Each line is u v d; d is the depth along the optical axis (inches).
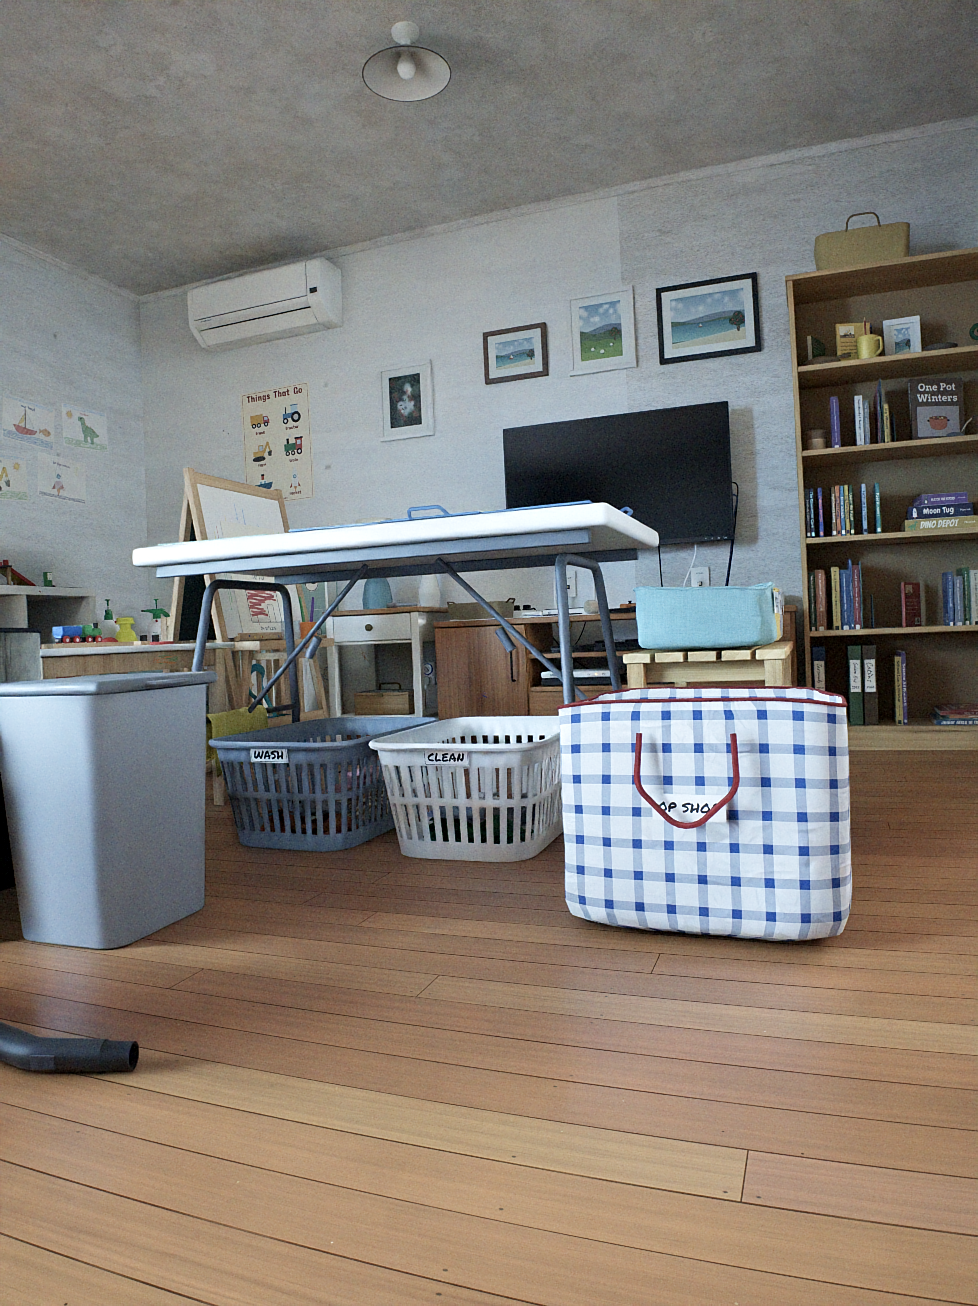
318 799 77.89
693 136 131.15
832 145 133.46
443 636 141.12
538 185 144.99
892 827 77.93
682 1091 35.06
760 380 139.48
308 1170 30.66
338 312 165.16
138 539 182.74
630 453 142.14
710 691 60.12
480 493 157.47
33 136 121.84
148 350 183.96
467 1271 25.23
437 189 144.97
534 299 152.77
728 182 140.19
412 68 104.19
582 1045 39.59
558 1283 24.56
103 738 53.64
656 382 145.53
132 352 182.25
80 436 168.24
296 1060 39.17
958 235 128.18
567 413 151.23
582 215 149.19
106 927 54.29
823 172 134.85
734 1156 30.36
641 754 52.09
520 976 48.13
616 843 52.71
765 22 104.95
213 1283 24.94
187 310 179.99
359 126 125.23
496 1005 44.42
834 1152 30.16
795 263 136.91
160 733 58.19
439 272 159.16
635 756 51.43
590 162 138.10
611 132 129.51
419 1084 36.65
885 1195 27.55
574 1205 28.14
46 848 55.15
